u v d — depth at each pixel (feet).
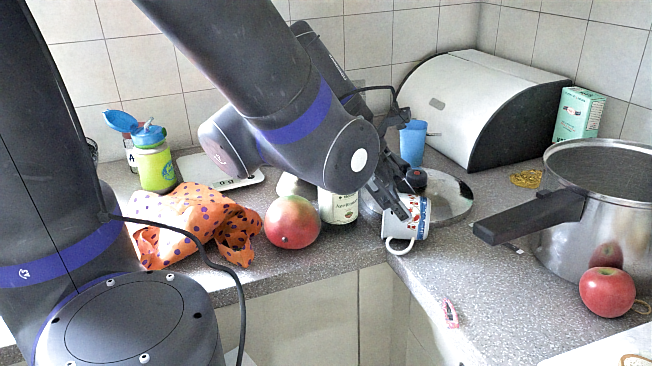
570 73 3.677
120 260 1.730
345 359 3.191
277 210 2.592
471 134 3.423
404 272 2.542
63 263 1.536
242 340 1.585
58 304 1.560
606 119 3.455
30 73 1.369
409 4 4.251
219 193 3.234
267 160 2.074
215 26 1.281
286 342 2.919
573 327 2.098
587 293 2.106
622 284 2.037
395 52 4.414
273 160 2.023
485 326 2.124
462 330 2.108
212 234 2.694
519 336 2.064
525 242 2.677
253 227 2.788
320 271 2.607
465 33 4.592
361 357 3.242
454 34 4.554
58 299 1.560
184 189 3.281
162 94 3.834
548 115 3.482
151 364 1.251
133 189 3.441
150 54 3.669
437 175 3.217
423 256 2.598
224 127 2.055
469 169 3.428
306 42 2.259
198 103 3.970
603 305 2.059
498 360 1.954
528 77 3.510
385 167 2.504
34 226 1.482
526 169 3.482
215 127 2.059
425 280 2.419
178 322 1.383
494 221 1.985
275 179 3.495
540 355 1.968
